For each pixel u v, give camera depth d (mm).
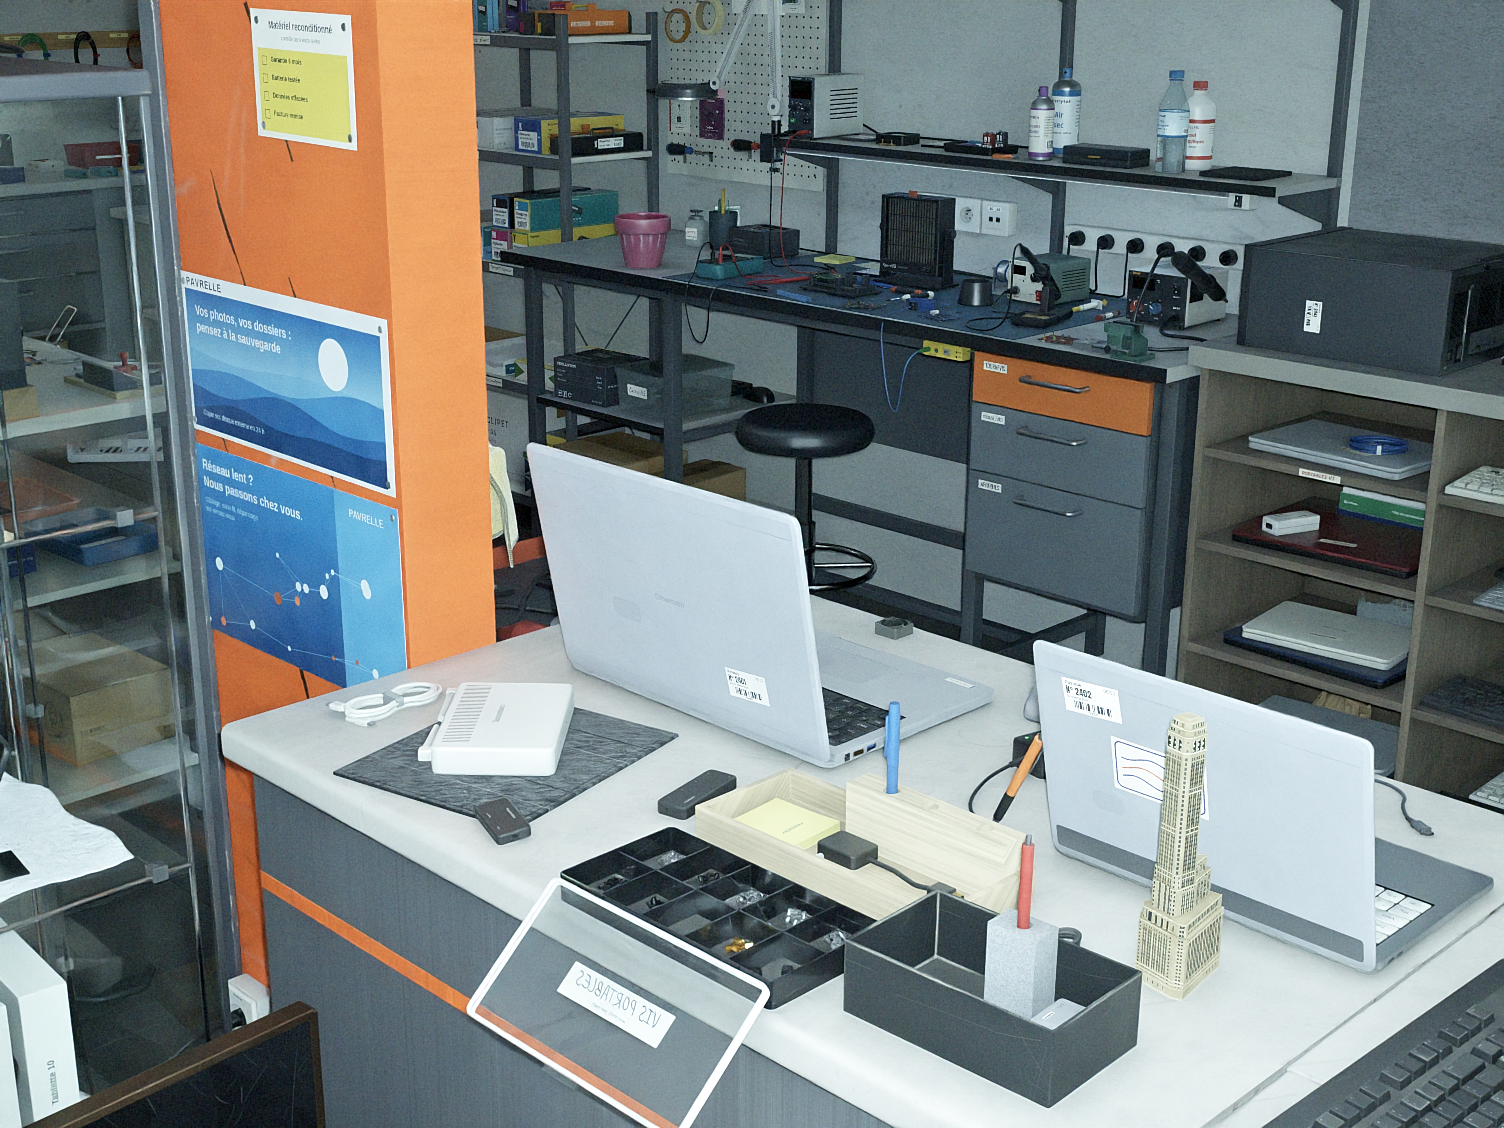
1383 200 3982
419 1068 1915
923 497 5071
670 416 4883
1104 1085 1372
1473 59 3786
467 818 1787
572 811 1803
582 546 2036
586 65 5651
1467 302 3441
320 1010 2039
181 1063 1785
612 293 5789
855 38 4898
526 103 5834
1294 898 1535
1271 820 1516
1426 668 3577
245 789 2509
